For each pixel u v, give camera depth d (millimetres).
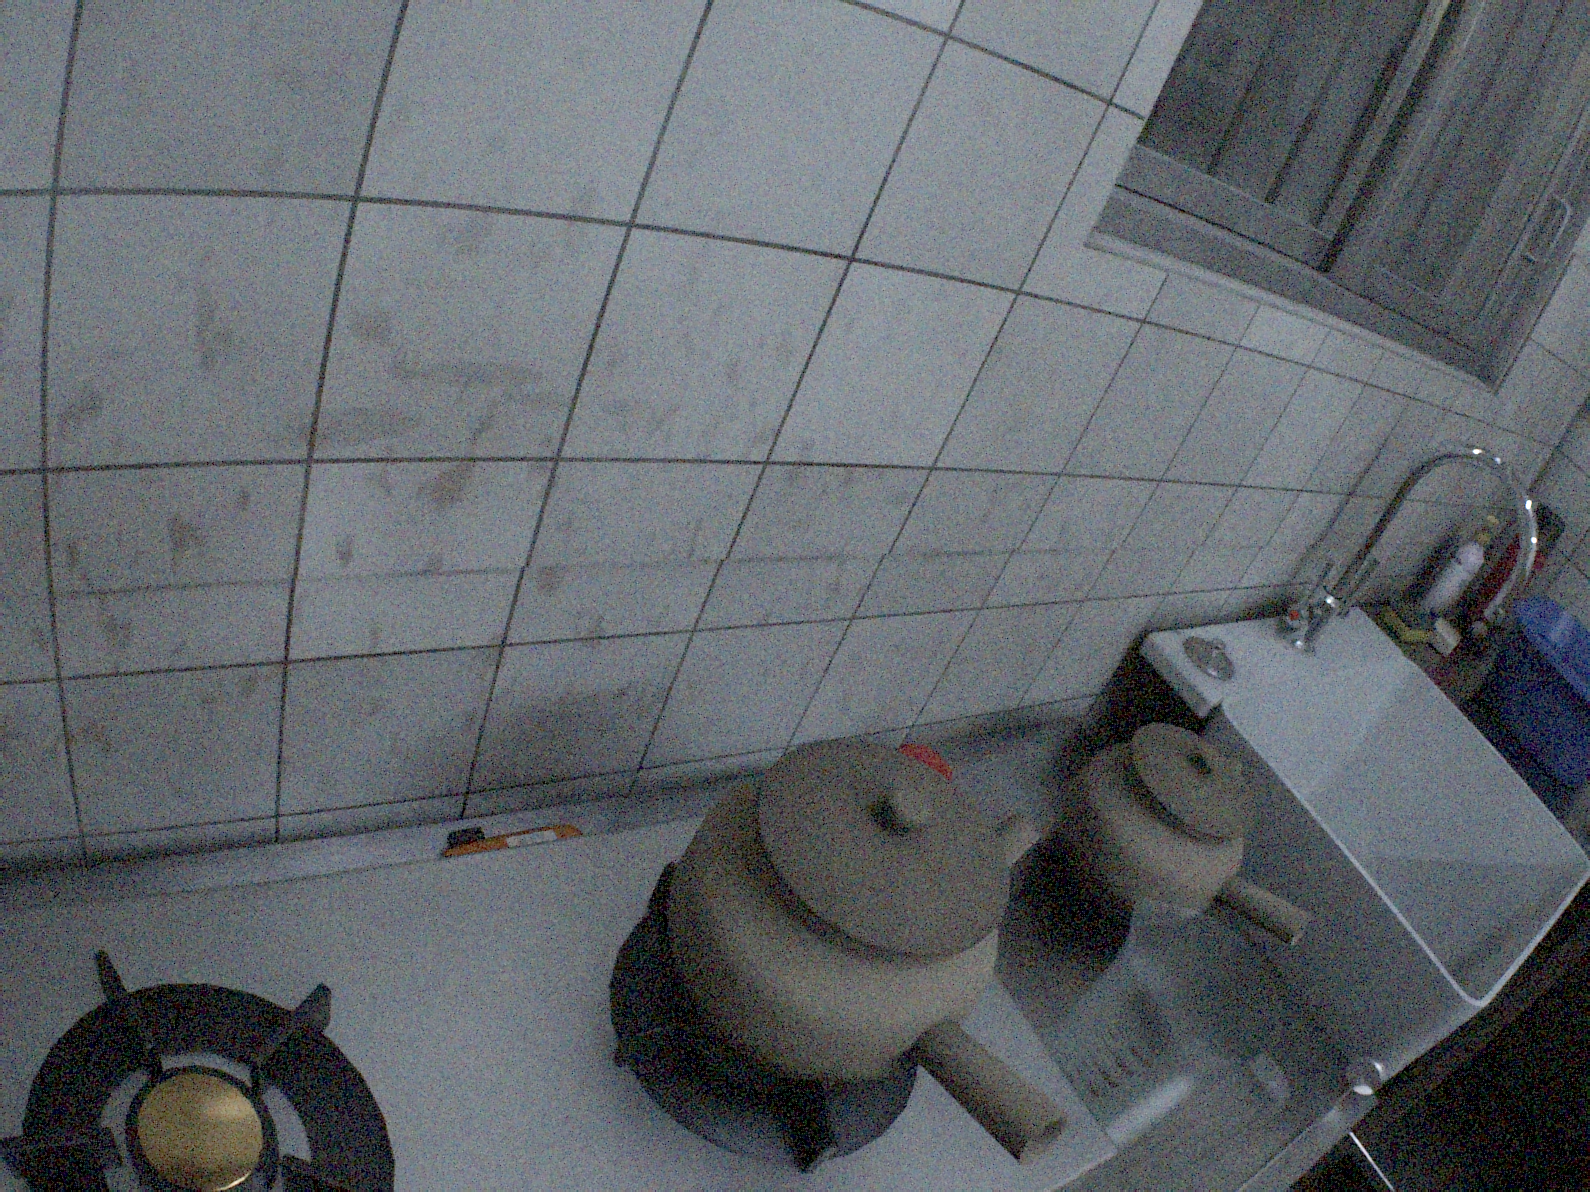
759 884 547
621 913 696
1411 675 1425
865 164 597
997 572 960
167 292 444
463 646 707
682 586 773
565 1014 621
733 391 670
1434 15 869
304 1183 452
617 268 569
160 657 582
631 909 702
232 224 441
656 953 676
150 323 449
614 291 578
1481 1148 1592
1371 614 1528
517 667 745
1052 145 650
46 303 410
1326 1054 941
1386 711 1459
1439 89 885
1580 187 1144
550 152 502
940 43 559
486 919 653
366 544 607
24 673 533
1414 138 922
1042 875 1014
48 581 503
